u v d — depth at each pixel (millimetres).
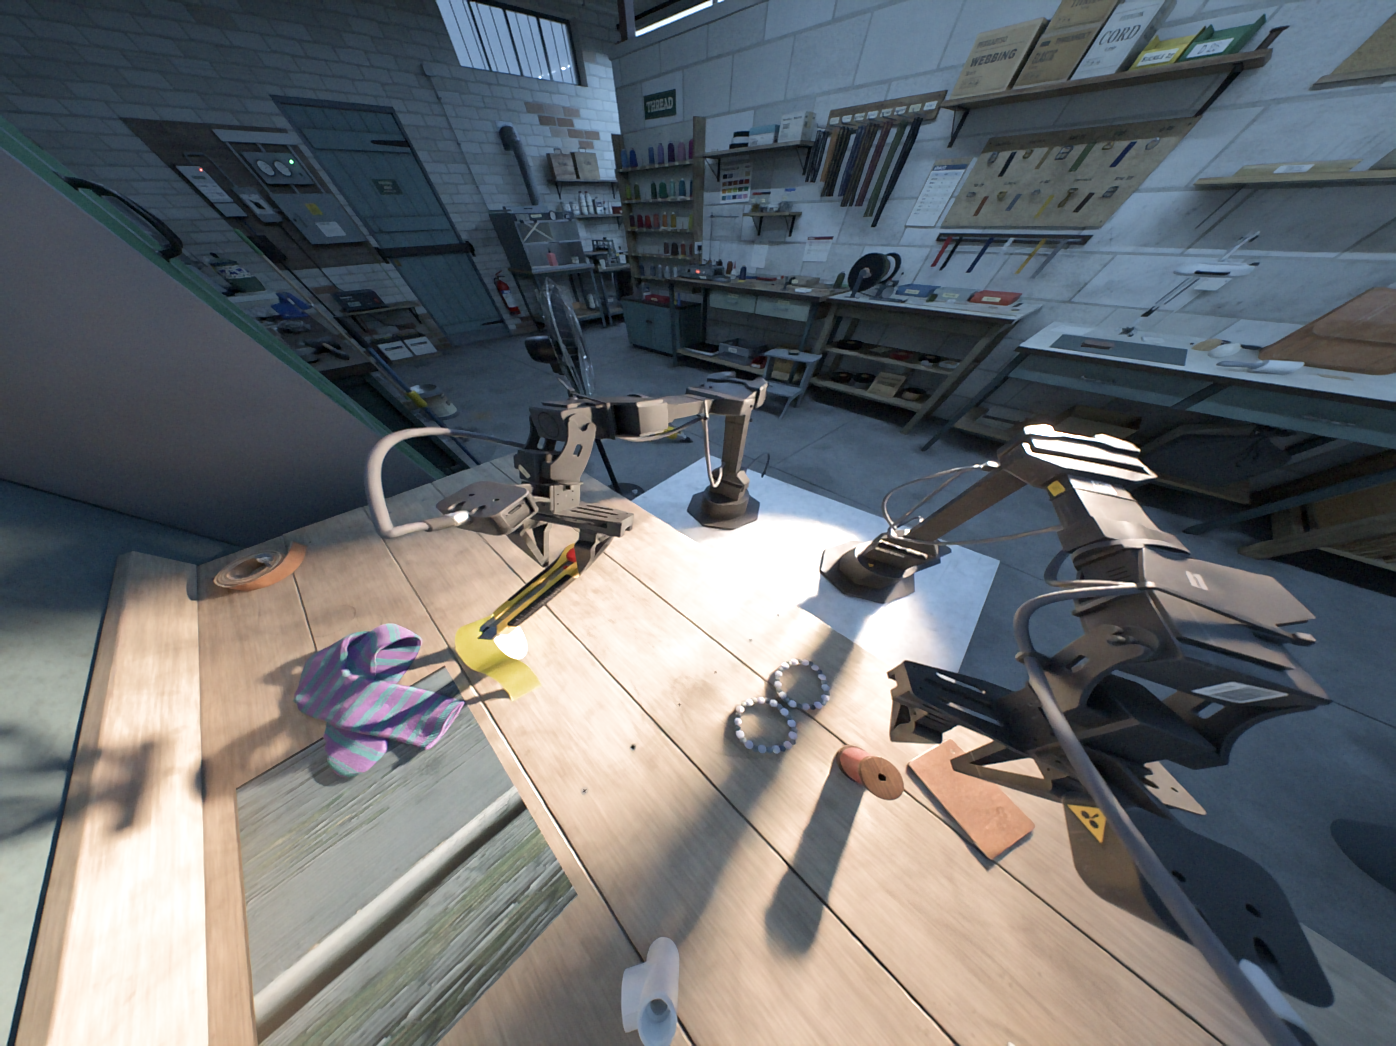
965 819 297
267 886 278
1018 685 1074
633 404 258
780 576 676
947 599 629
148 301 417
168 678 381
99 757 294
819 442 2198
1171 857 115
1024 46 1169
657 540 561
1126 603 165
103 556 461
